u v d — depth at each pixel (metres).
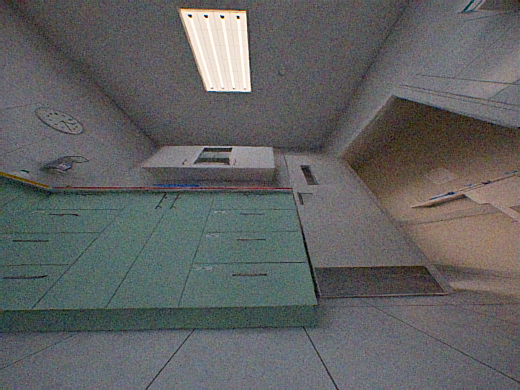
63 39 1.117
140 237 0.624
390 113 1.756
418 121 1.816
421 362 0.316
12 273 0.514
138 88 1.462
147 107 1.660
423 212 1.759
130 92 1.499
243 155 1.553
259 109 1.694
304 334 0.420
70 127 1.215
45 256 0.559
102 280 0.503
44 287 0.484
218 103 1.620
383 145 2.311
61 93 1.176
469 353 0.341
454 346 0.366
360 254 0.881
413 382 0.270
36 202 0.769
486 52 0.624
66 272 0.519
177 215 0.715
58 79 1.158
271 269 0.537
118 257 0.561
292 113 1.747
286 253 0.583
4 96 0.911
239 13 0.993
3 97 0.908
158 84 1.428
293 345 0.374
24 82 0.991
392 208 2.171
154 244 0.602
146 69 1.308
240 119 1.824
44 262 0.543
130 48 1.170
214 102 1.609
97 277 0.509
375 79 1.230
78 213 0.713
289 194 0.838
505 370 0.294
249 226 0.673
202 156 1.604
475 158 1.335
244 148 1.675
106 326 0.453
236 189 0.815
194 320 0.467
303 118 1.816
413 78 0.921
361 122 1.399
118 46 1.157
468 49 0.678
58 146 1.155
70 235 0.626
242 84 1.426
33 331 0.445
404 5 0.970
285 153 2.185
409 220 1.911
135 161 1.875
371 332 0.428
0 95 0.897
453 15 0.734
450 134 1.511
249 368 0.303
